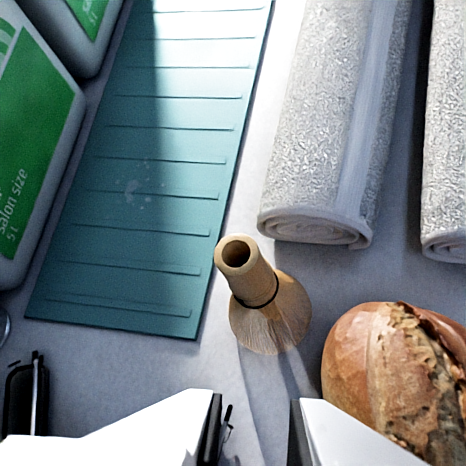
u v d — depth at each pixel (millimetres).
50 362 401
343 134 375
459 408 261
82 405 382
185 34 503
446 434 252
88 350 398
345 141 373
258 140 442
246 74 469
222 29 496
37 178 425
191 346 381
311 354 360
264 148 437
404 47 427
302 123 389
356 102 386
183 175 440
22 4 430
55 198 464
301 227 375
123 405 375
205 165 439
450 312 352
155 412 101
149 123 469
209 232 411
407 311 314
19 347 412
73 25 460
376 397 268
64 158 458
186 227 418
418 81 431
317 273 383
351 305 368
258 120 450
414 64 438
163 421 96
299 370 358
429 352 277
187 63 488
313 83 402
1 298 433
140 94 486
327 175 361
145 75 494
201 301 390
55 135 441
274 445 343
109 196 447
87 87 509
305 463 90
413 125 415
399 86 416
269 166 402
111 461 69
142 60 503
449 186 345
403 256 374
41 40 424
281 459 338
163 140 459
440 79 389
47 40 462
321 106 390
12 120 395
